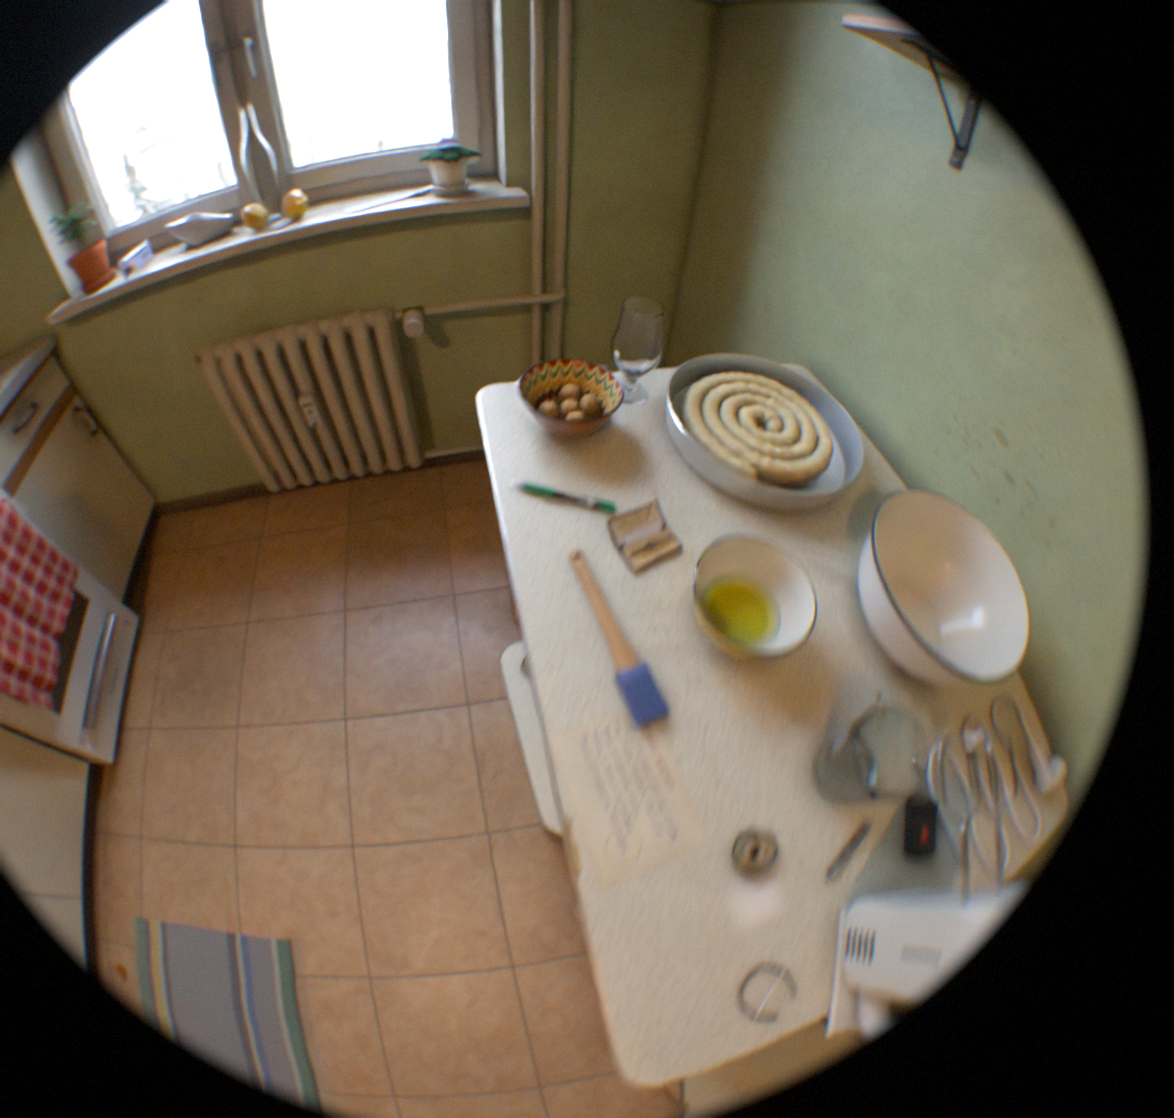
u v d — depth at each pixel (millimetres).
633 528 542
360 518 1523
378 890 846
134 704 1082
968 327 431
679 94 802
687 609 484
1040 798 284
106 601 1059
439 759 1054
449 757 1057
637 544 534
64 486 980
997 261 350
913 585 483
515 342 1333
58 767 744
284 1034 578
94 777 904
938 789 329
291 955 717
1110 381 239
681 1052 214
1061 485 333
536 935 790
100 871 750
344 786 1001
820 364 768
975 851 274
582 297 1247
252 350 1011
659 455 630
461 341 1297
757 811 349
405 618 1297
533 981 719
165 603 1307
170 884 779
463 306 1090
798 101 569
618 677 429
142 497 1381
